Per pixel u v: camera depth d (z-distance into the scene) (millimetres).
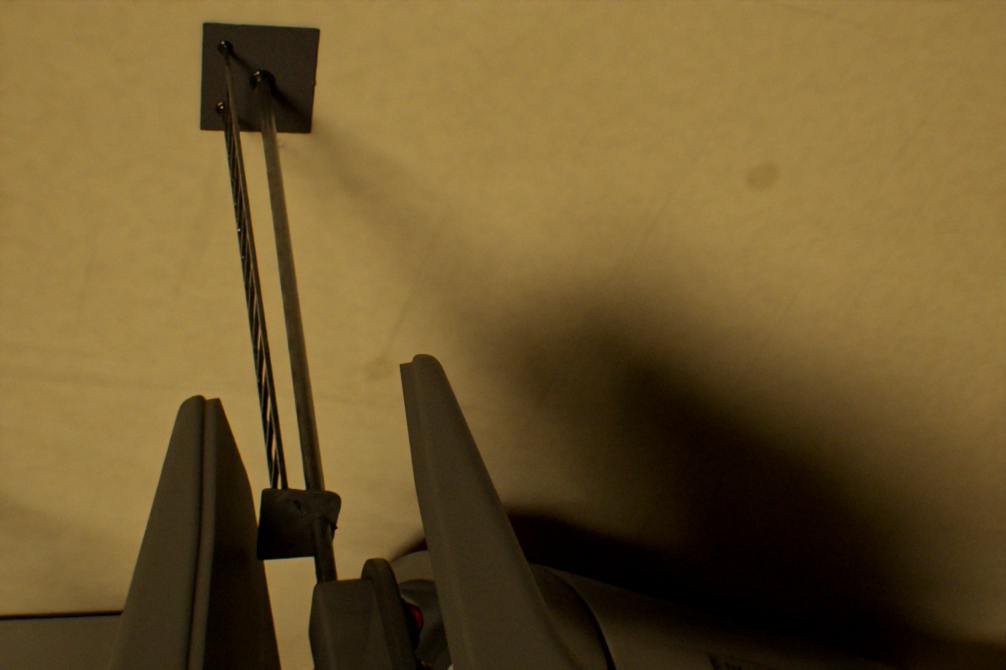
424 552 191
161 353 175
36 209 157
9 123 148
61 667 197
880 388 210
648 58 160
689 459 212
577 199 172
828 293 193
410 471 201
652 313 189
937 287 197
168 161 156
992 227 191
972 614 262
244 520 105
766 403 207
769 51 163
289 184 162
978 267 196
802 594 245
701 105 166
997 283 199
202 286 169
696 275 185
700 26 158
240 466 108
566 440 203
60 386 175
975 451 226
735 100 167
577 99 162
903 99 172
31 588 201
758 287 190
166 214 161
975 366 211
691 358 197
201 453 99
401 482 202
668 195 175
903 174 181
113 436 183
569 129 165
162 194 159
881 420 215
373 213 167
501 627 84
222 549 95
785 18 160
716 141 170
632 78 161
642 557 227
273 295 173
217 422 101
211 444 99
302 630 221
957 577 252
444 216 170
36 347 170
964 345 207
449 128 161
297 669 228
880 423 216
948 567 249
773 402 207
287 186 162
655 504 218
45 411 178
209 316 173
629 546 224
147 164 156
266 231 166
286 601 215
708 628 198
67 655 199
